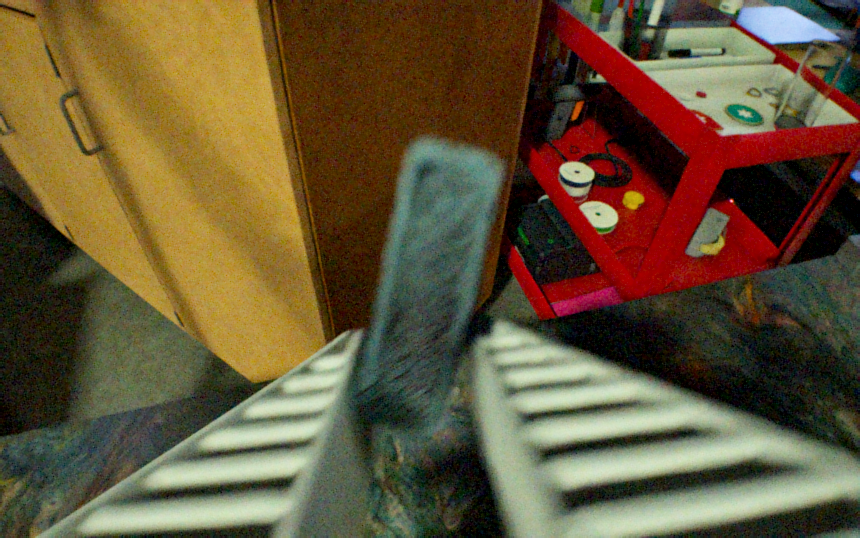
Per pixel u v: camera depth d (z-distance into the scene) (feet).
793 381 1.642
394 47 2.025
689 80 2.875
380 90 2.088
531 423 0.195
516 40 2.844
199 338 4.343
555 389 0.220
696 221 2.670
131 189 3.054
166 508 0.169
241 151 1.998
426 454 1.473
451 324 0.271
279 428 0.219
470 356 0.302
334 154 2.047
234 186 2.218
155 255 3.604
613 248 3.624
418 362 0.277
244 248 2.573
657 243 2.859
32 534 1.290
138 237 3.590
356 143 2.128
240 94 1.759
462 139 2.888
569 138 4.505
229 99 1.818
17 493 1.359
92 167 3.266
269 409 0.246
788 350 1.723
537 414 0.219
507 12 2.611
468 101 2.735
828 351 1.722
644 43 2.788
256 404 0.247
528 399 0.216
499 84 2.936
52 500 1.353
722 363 1.686
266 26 1.502
